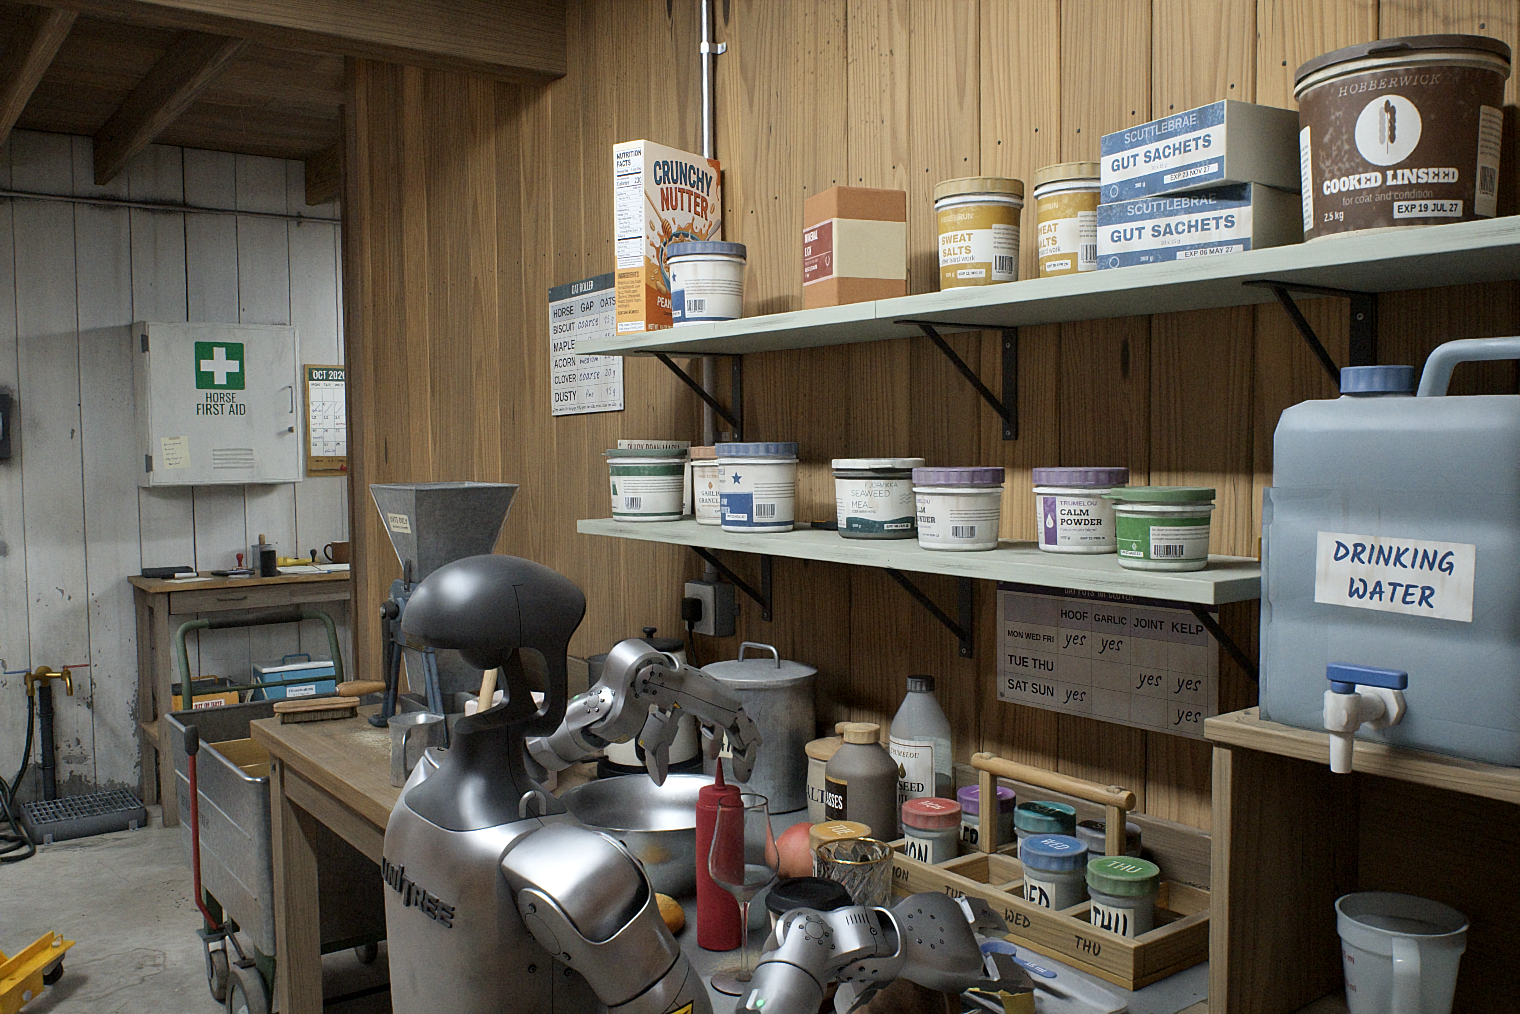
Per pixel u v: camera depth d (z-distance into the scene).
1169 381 1.490
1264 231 1.223
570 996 0.968
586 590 2.647
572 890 0.889
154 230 4.960
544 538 2.788
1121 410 1.547
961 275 1.491
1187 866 1.468
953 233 1.493
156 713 5.039
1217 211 1.230
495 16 2.525
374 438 3.618
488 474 3.009
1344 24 1.300
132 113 4.203
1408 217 1.064
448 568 0.996
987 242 1.479
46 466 4.772
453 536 2.373
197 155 5.041
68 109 4.418
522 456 2.861
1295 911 1.213
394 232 3.427
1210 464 1.451
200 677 4.911
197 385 4.874
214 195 5.086
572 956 0.889
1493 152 1.072
